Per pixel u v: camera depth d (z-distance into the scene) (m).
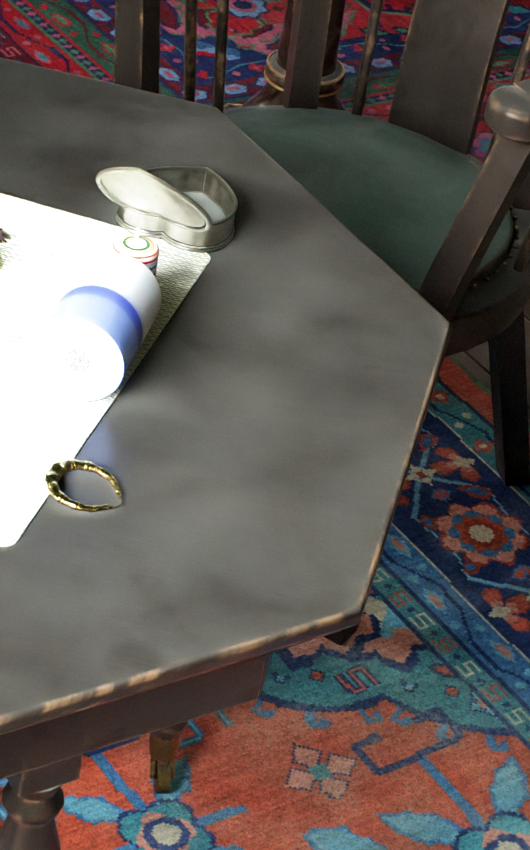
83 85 2.175
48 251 1.910
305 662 2.614
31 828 1.651
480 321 2.490
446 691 2.606
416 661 2.642
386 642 2.663
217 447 1.718
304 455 1.726
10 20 3.881
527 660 2.672
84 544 1.600
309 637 1.568
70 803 2.372
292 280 1.932
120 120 2.126
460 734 2.549
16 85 2.156
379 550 1.645
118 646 1.516
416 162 2.674
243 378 1.800
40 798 1.631
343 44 3.986
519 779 2.501
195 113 2.159
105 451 1.694
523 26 4.168
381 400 1.802
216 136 2.127
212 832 2.367
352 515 1.673
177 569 1.592
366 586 1.608
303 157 2.640
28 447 1.680
